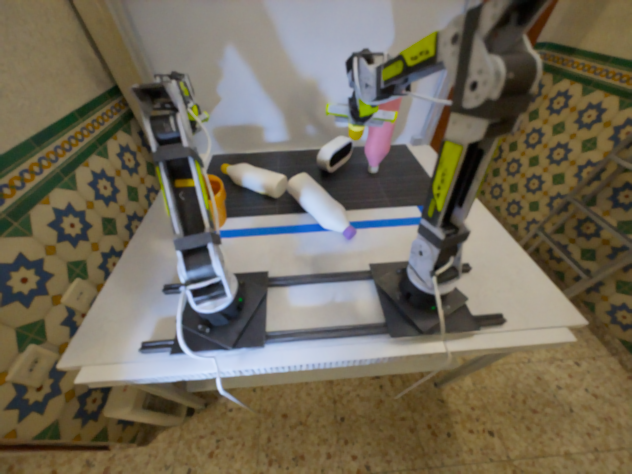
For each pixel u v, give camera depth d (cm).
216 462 92.1
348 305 54.5
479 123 28.1
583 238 123.9
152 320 53.1
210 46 78.0
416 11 75.3
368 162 96.6
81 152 76.5
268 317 53.0
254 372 49.4
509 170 164.3
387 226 71.7
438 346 48.3
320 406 103.5
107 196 85.7
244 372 48.6
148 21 72.6
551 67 133.6
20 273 57.8
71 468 91.8
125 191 94.8
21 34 61.4
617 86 107.1
